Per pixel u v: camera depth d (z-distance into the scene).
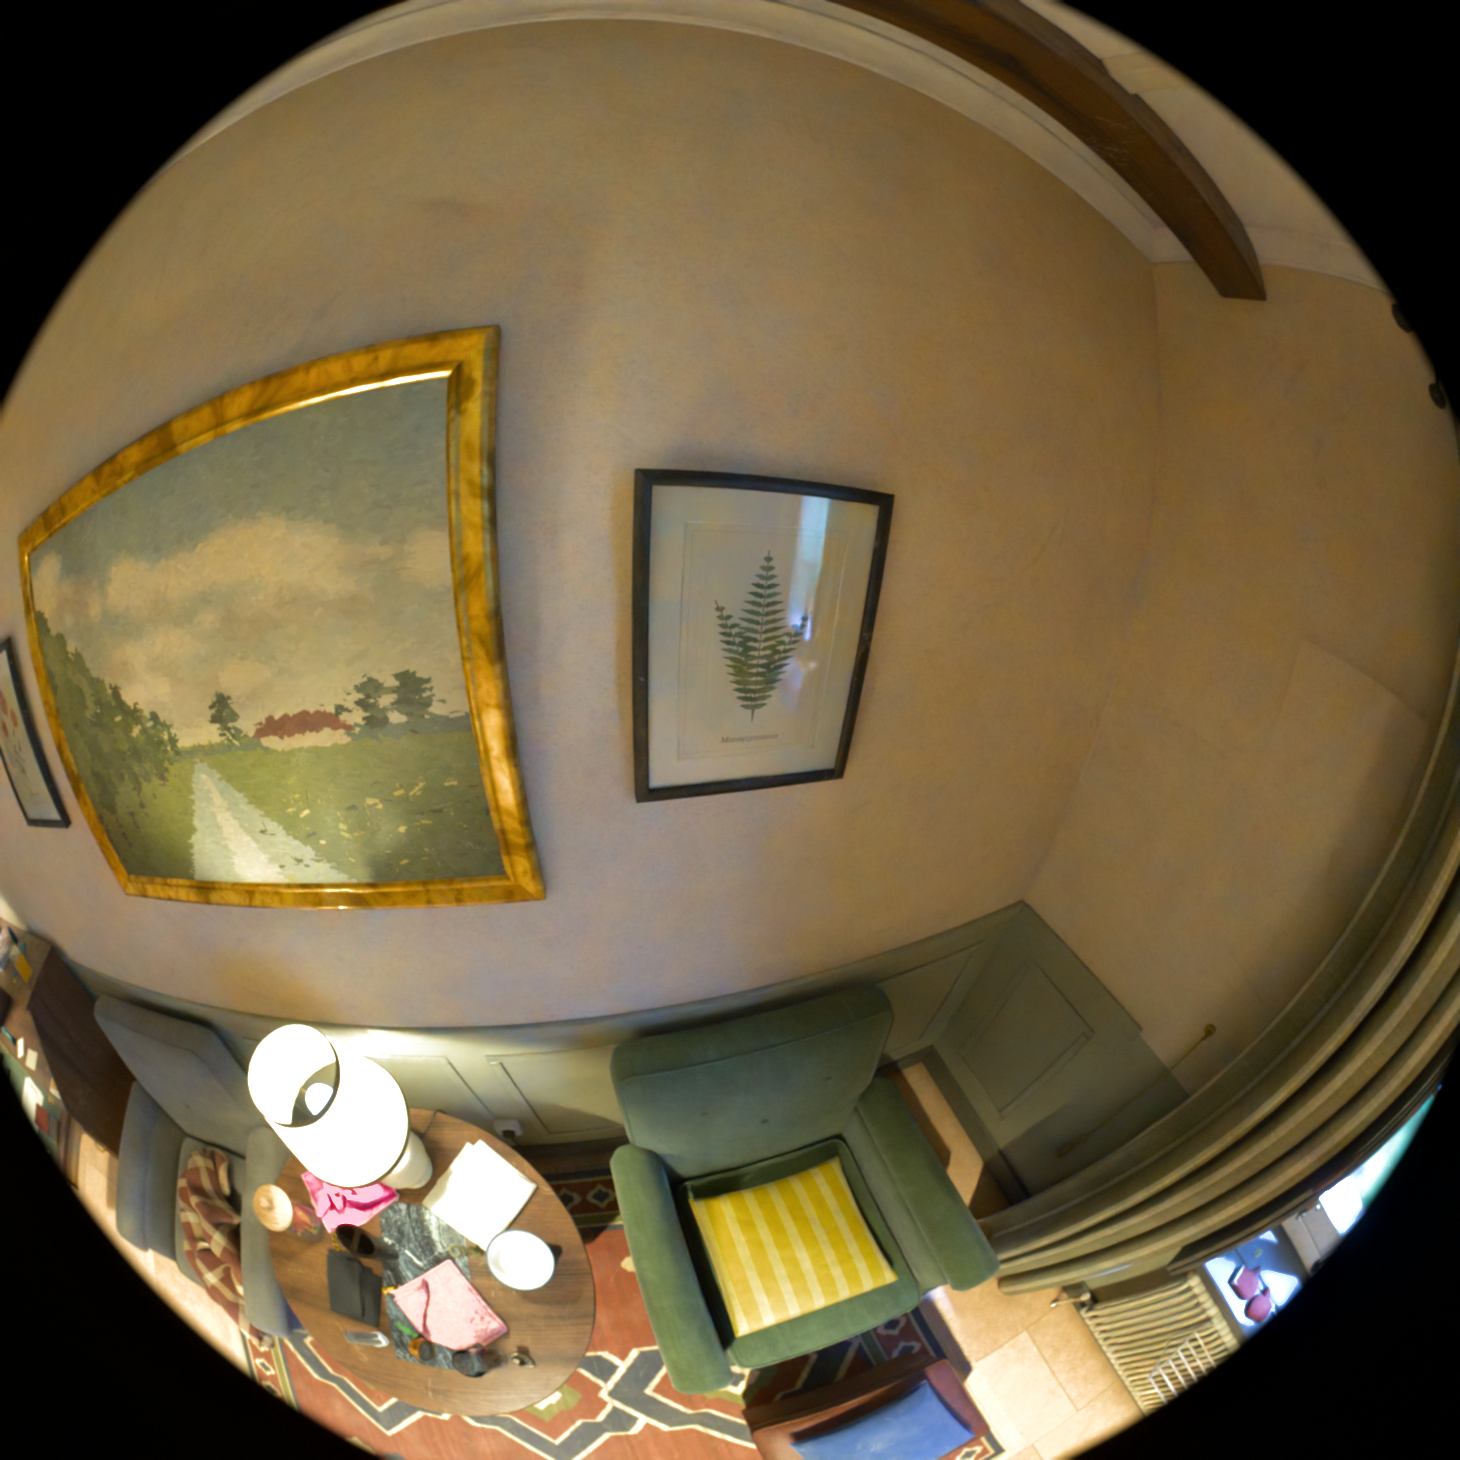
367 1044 0.764
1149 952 0.793
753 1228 0.729
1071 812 1.066
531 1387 0.231
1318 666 0.407
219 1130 0.496
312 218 0.186
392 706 0.493
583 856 0.694
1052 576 0.723
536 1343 0.338
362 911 0.621
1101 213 0.374
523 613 0.521
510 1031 0.821
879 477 0.565
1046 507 0.656
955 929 1.137
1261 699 0.547
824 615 0.610
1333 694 0.377
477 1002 0.780
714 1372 0.355
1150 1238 0.343
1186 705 0.731
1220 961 0.596
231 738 0.424
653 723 0.613
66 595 0.195
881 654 0.688
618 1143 1.248
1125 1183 0.498
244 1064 0.698
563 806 0.647
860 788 0.795
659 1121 0.823
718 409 0.478
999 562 0.677
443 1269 0.430
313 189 0.155
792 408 0.497
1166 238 0.340
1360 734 0.317
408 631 0.462
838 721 0.698
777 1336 0.504
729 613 0.573
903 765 0.803
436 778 0.551
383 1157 0.444
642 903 0.770
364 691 0.473
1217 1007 0.572
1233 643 0.600
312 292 0.251
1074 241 0.416
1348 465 0.225
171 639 0.334
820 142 0.307
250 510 0.327
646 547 0.496
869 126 0.291
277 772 0.469
